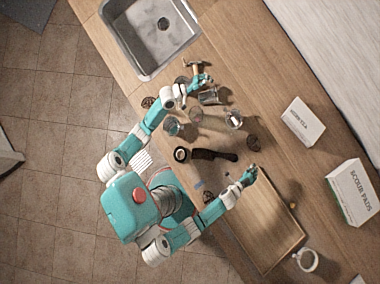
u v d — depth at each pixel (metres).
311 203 1.739
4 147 2.741
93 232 2.739
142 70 2.048
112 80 2.807
